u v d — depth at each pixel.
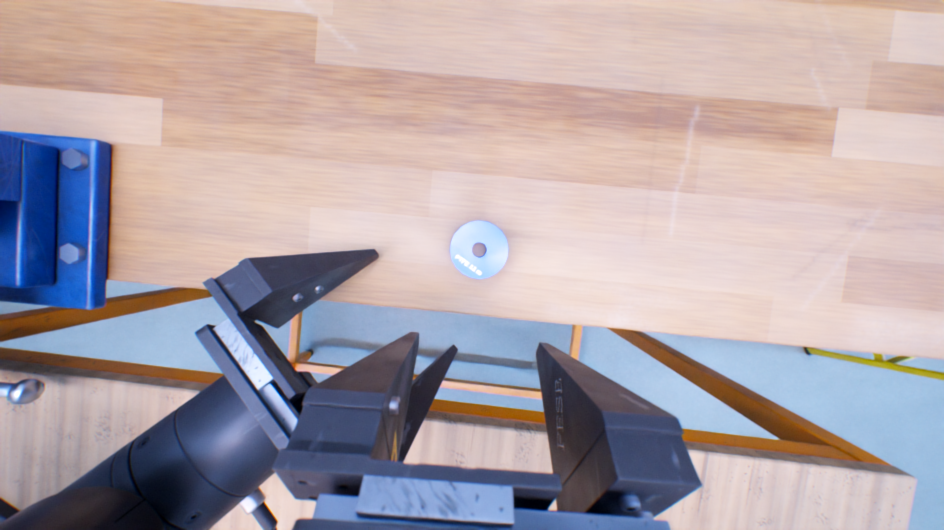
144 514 0.139
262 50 0.300
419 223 0.305
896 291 0.300
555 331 1.215
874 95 0.292
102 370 0.304
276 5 0.298
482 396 1.233
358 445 0.100
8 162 0.261
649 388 1.220
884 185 0.296
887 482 0.276
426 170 0.303
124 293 1.239
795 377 1.207
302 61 0.300
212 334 0.176
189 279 0.312
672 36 0.292
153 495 0.155
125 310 0.531
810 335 0.304
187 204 0.309
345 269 0.243
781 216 0.299
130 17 0.301
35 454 0.289
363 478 0.091
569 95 0.297
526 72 0.297
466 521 0.087
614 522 0.092
